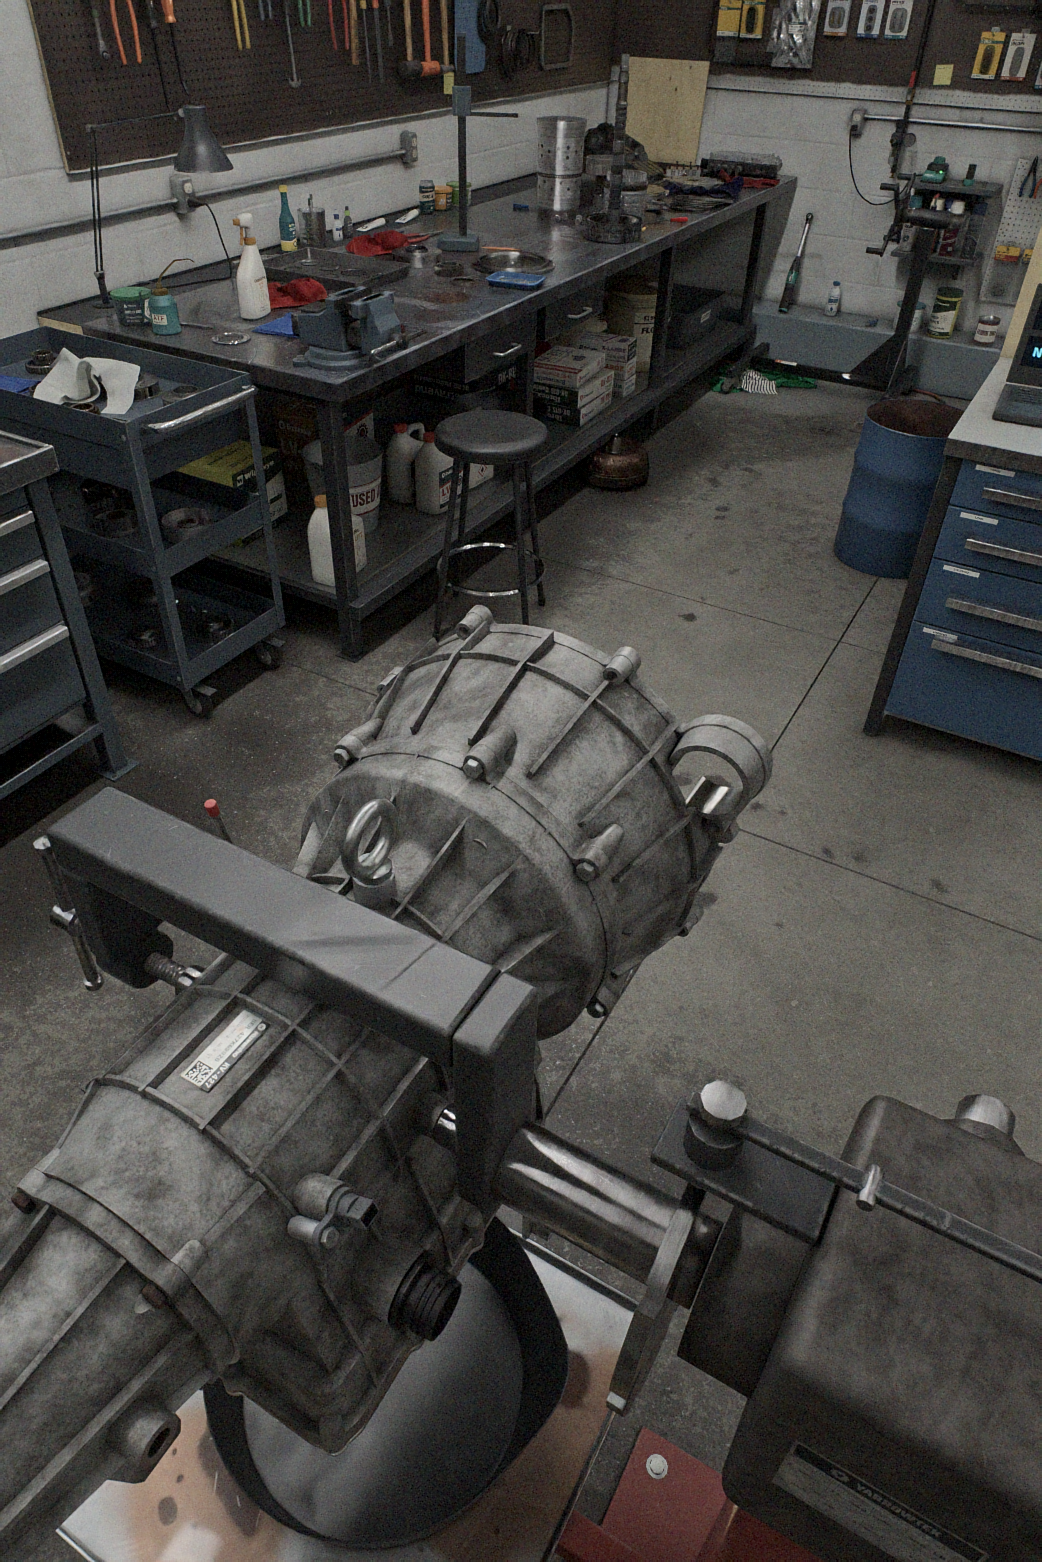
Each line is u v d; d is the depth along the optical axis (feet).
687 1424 5.016
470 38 13.875
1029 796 8.856
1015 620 8.051
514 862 2.646
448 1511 3.778
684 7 16.465
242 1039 2.255
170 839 2.446
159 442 8.062
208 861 2.390
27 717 7.797
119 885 2.418
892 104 15.831
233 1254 2.042
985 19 14.672
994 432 7.719
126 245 10.438
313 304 8.735
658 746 2.909
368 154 13.087
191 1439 3.956
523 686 2.910
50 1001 6.948
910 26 15.145
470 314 10.090
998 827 8.530
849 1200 1.869
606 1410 4.062
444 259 11.874
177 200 10.692
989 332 16.218
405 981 2.122
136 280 10.682
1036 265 8.718
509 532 12.706
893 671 9.009
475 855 2.664
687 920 3.259
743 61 16.403
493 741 2.732
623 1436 4.970
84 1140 2.129
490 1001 2.086
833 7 15.368
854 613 11.286
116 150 9.913
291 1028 2.268
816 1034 6.852
